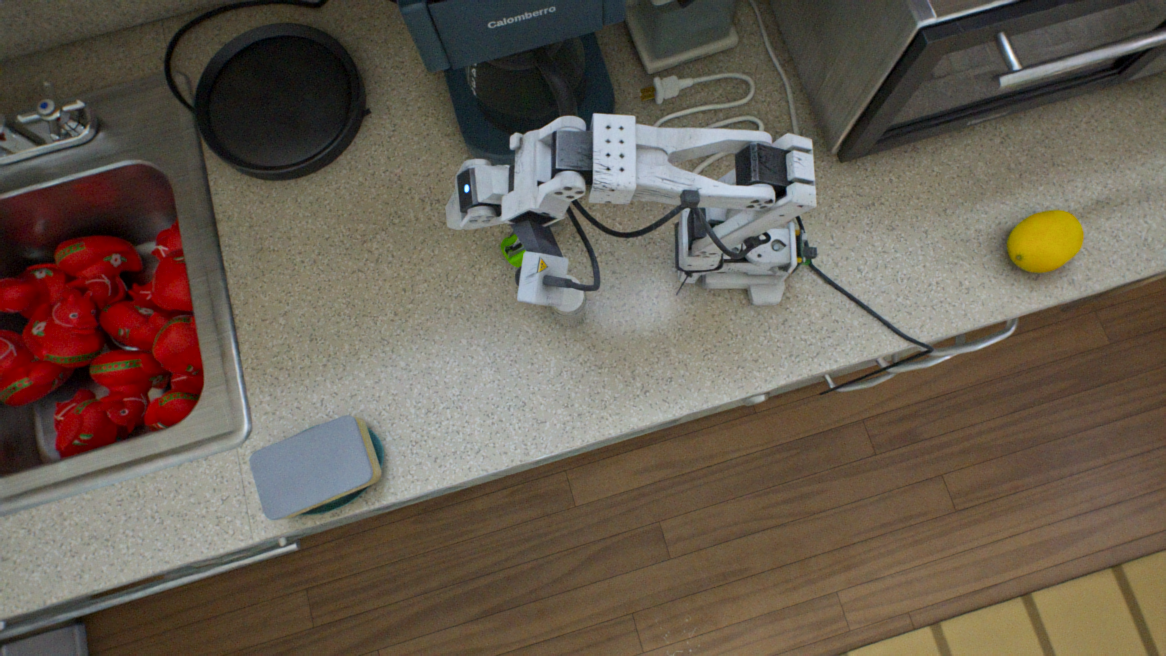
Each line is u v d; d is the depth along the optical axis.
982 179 0.749
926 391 1.605
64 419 0.787
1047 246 0.673
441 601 1.520
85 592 0.668
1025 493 1.553
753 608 1.508
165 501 0.686
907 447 1.578
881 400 1.602
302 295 0.730
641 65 0.784
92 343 0.818
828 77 0.692
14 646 1.336
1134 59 0.696
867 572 1.521
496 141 0.727
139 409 0.799
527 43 0.566
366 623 1.512
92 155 0.766
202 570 0.757
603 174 0.458
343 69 0.772
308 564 1.540
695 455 1.581
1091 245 0.731
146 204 0.841
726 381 0.705
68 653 1.460
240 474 0.691
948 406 1.597
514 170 0.504
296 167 0.738
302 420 0.702
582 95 0.734
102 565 0.674
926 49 0.536
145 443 0.696
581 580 1.525
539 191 0.478
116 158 0.765
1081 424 1.584
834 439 1.584
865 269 0.728
